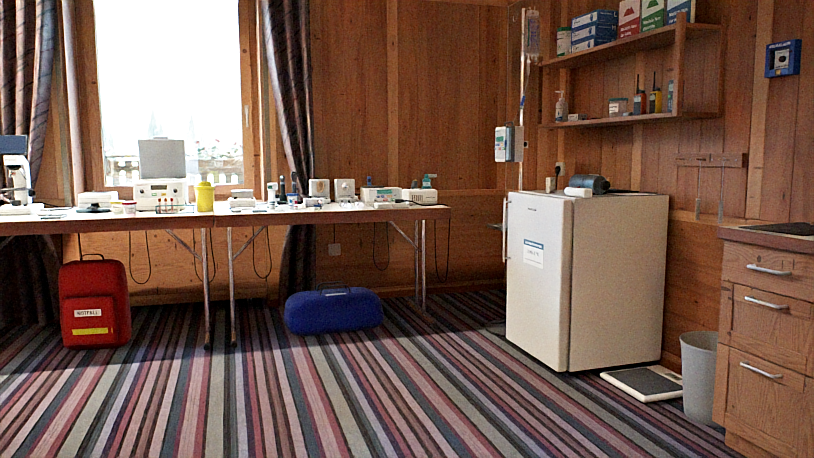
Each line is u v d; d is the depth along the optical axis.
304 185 4.012
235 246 4.001
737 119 2.441
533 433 2.230
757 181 2.360
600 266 2.739
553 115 3.833
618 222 2.740
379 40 4.124
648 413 2.395
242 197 3.495
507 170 4.502
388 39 4.142
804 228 1.924
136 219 2.942
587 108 3.466
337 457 2.058
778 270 1.814
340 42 4.046
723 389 2.040
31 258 3.497
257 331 3.532
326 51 4.026
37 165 3.519
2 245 3.074
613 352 2.819
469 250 4.515
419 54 4.220
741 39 2.403
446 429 2.267
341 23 4.033
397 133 4.240
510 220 3.140
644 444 2.138
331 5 3.999
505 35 4.396
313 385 2.704
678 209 2.790
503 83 4.437
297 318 3.350
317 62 4.017
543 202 2.800
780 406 1.830
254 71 4.187
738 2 2.408
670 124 2.817
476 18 4.314
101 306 3.092
